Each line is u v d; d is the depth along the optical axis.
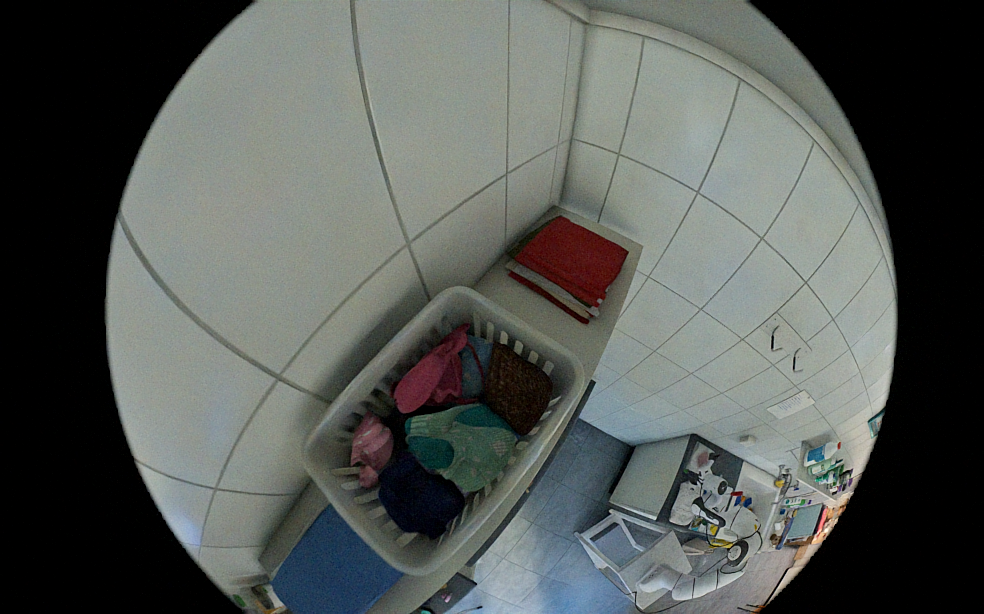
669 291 0.618
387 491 0.211
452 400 0.293
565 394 0.238
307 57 0.057
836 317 0.186
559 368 0.273
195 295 0.070
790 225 0.239
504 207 0.400
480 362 0.309
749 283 0.410
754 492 0.802
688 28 0.099
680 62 0.192
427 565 0.131
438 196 0.257
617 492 1.405
